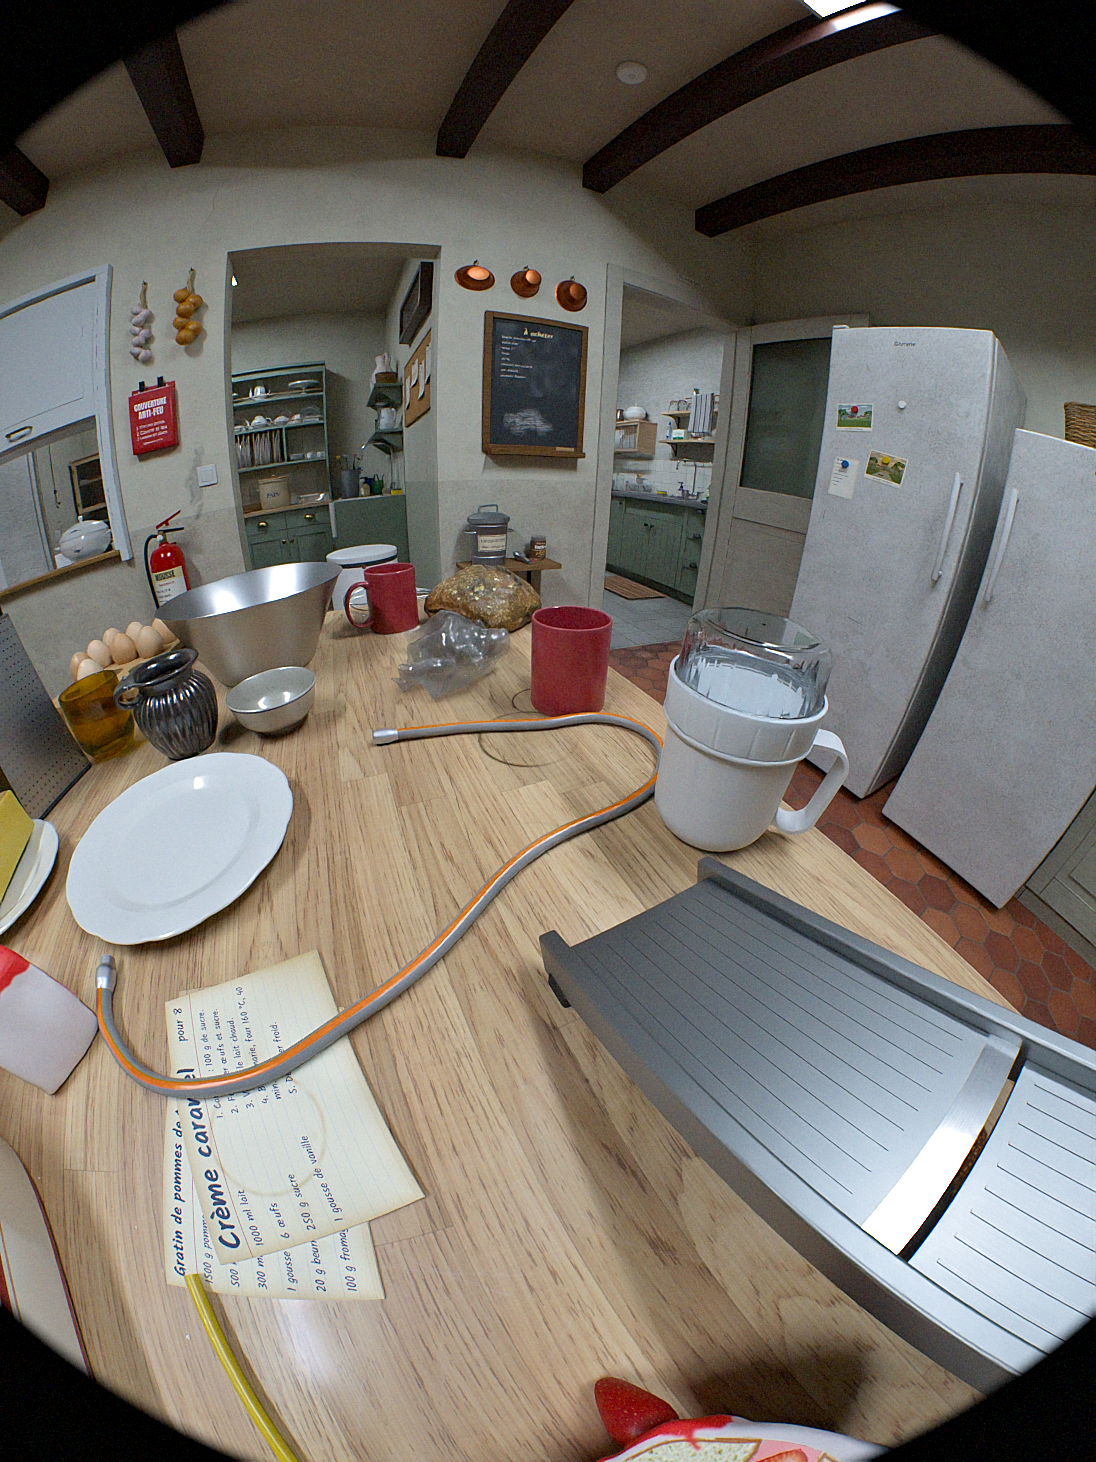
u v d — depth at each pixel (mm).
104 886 206
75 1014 122
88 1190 60
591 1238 104
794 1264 81
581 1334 66
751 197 997
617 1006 160
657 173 1008
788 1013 144
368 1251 89
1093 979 638
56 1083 93
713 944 195
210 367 1012
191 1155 100
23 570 1180
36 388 623
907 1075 97
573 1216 113
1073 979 673
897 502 1061
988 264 603
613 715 439
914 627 1135
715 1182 122
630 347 3944
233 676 469
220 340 970
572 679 423
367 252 1060
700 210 1243
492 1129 147
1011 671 865
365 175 775
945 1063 94
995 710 933
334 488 3494
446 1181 123
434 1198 116
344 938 228
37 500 1208
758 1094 113
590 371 1667
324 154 641
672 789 285
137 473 1073
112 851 236
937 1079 90
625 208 1197
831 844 303
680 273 1486
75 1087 101
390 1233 99
